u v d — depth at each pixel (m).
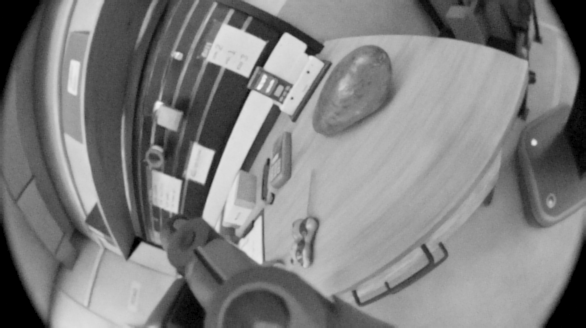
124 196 0.752
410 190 0.160
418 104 0.179
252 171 0.801
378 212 0.188
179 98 0.572
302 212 0.329
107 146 0.477
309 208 0.314
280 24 0.490
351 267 0.186
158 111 0.515
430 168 0.146
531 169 0.199
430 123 0.159
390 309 0.680
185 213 0.920
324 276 0.215
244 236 0.552
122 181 0.700
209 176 0.805
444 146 0.137
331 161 0.308
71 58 0.150
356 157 0.255
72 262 0.543
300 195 0.359
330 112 0.243
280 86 0.484
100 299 0.600
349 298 0.334
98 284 0.717
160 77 0.502
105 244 1.096
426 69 0.174
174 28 0.414
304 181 0.365
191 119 0.633
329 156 0.318
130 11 0.251
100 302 0.571
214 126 0.674
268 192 0.525
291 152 0.478
